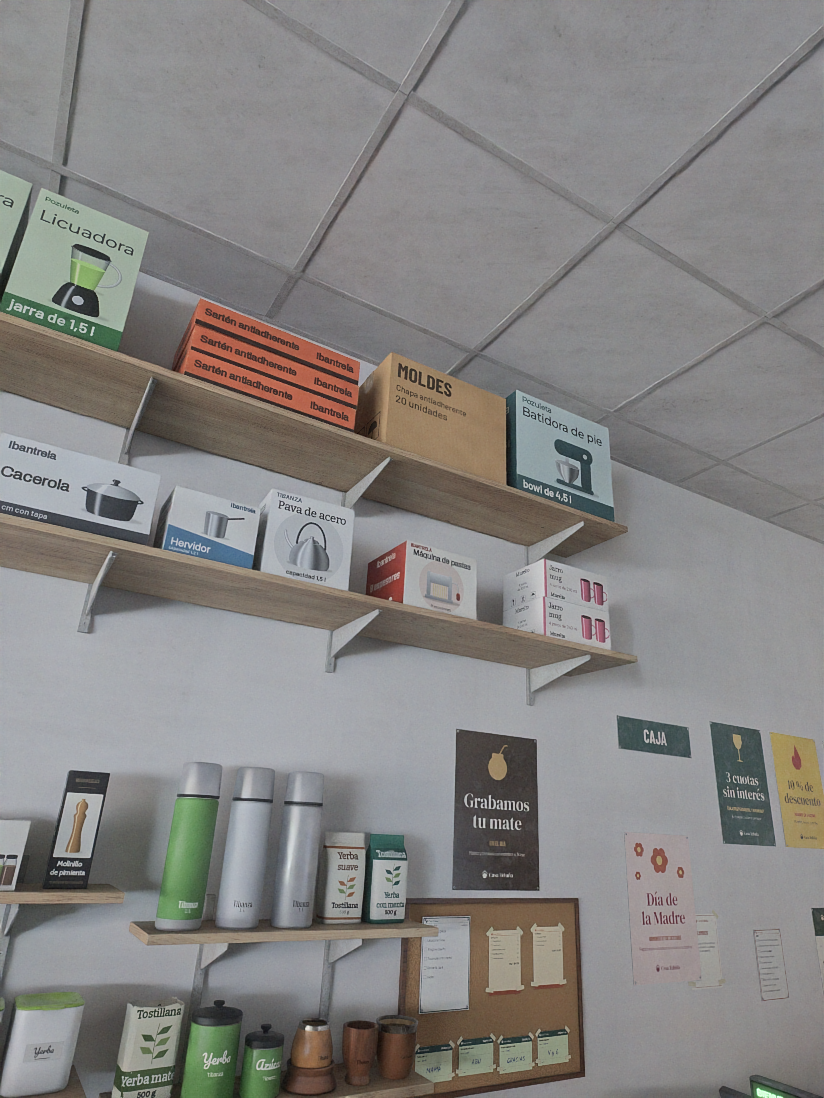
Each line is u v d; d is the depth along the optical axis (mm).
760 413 2415
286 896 1466
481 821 1941
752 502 3042
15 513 1298
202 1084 1280
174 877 1368
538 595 1960
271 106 1465
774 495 2972
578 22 1286
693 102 1414
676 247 1760
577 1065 1856
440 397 1961
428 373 1965
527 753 2095
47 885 1278
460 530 2234
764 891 2446
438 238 1770
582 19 1281
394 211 1699
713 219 1676
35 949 1348
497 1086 1721
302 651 1825
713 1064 2101
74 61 1394
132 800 1514
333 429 1727
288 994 1555
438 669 2027
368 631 1862
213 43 1352
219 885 1551
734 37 1297
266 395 1664
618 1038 1958
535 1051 1807
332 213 1710
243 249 1831
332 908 1547
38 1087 1163
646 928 2123
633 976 2044
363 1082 1427
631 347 2124
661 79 1375
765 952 2351
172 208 1722
